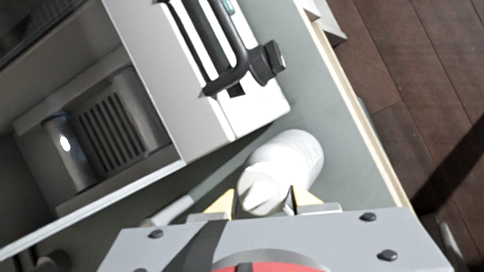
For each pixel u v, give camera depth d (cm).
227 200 24.6
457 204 117.3
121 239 19.4
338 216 19.4
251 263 11.9
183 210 38.1
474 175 114.6
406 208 19.5
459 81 111.9
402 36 114.5
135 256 17.9
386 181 34.6
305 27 34.0
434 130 115.9
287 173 27.5
